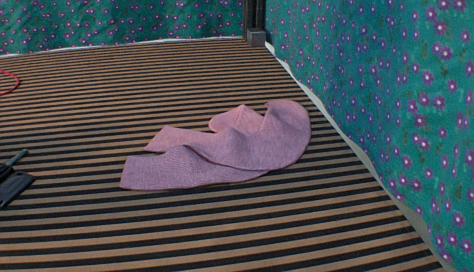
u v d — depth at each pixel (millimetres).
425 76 430
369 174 554
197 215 479
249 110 663
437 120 430
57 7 933
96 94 754
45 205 482
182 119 677
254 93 767
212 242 442
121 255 420
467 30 368
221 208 491
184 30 1028
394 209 491
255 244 441
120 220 467
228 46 994
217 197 508
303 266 414
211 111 702
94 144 605
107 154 583
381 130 541
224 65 886
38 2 911
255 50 973
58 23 953
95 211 478
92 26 970
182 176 535
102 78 819
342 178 546
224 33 1056
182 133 631
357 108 602
